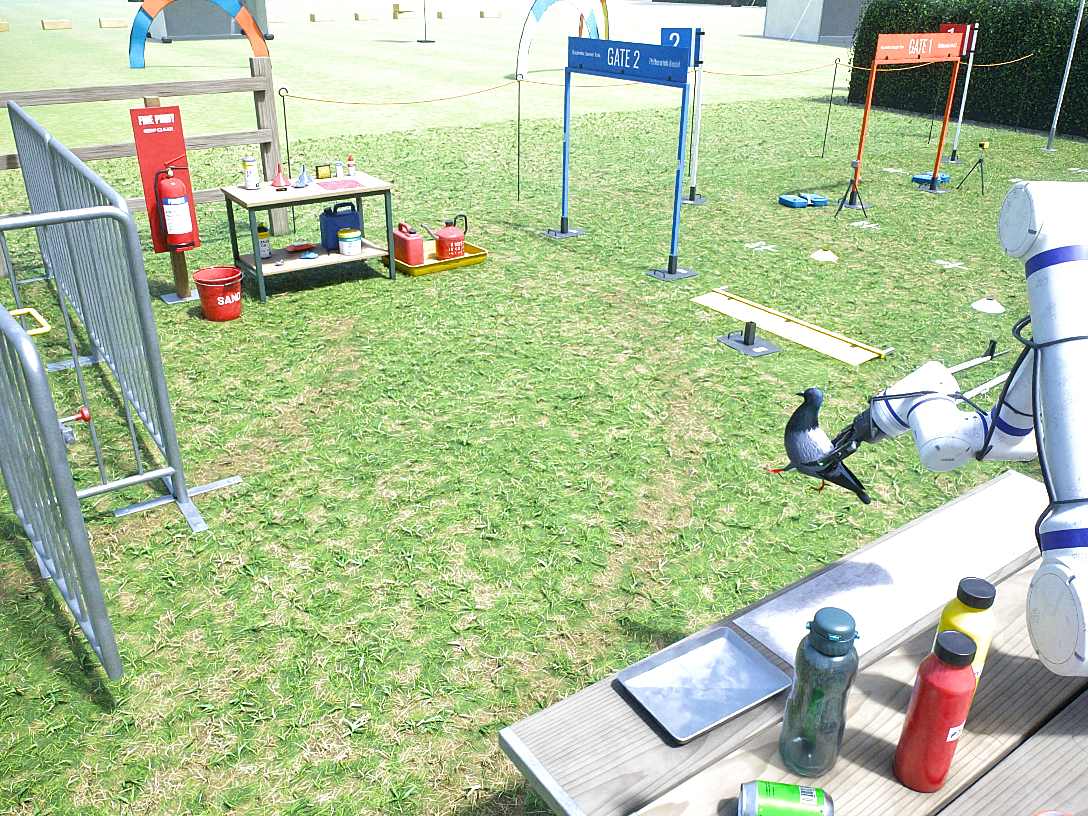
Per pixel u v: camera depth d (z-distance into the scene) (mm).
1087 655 1160
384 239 6403
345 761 2167
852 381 4224
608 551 2982
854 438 1982
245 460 3508
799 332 4820
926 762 1179
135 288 2887
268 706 2328
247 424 3788
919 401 1844
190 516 3132
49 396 1854
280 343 4623
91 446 3595
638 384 4207
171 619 2614
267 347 4572
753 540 3048
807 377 4305
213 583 2793
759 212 7351
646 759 1619
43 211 4898
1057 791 1205
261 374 4263
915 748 1182
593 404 3996
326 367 4317
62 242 4471
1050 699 1363
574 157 9383
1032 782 1219
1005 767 1243
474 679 2430
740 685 1786
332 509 3195
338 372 4294
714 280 5671
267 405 3957
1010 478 2551
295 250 5479
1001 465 3539
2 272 5561
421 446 3590
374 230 6686
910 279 5752
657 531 3092
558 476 3425
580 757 1622
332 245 5547
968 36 9141
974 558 2193
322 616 2661
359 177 5527
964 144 10717
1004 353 4619
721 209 7427
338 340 4669
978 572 2140
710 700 1748
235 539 3017
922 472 3482
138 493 3270
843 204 7646
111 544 2979
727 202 7665
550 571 2878
